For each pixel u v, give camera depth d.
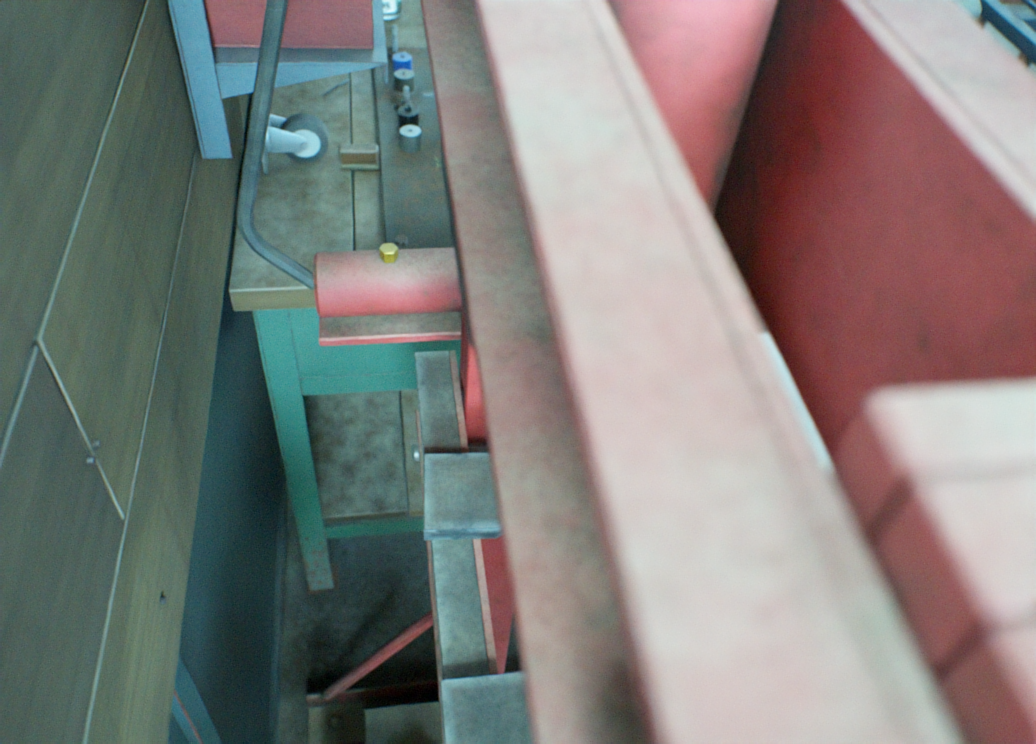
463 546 0.825
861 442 0.158
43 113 0.539
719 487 0.163
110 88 0.682
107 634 0.604
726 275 0.206
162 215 0.825
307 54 0.966
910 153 0.286
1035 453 0.148
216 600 1.114
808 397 0.364
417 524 1.680
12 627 0.456
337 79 1.534
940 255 0.273
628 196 0.225
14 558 0.463
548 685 0.269
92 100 0.636
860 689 0.138
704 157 0.382
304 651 1.721
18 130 0.499
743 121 0.412
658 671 0.137
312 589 1.803
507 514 0.311
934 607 0.139
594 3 0.302
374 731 1.472
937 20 0.314
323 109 1.464
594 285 0.200
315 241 1.225
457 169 0.456
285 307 1.180
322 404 1.821
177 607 0.801
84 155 0.611
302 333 1.263
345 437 1.766
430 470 0.859
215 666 1.086
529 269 0.405
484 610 0.782
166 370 0.808
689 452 0.168
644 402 0.176
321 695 1.605
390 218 1.254
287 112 1.449
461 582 0.799
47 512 0.511
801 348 0.367
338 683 1.582
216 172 1.121
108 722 0.597
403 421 1.805
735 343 0.191
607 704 0.267
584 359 0.183
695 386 0.180
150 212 0.782
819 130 0.343
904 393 0.156
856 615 0.147
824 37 0.335
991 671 0.127
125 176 0.710
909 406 0.153
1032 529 0.137
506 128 0.252
